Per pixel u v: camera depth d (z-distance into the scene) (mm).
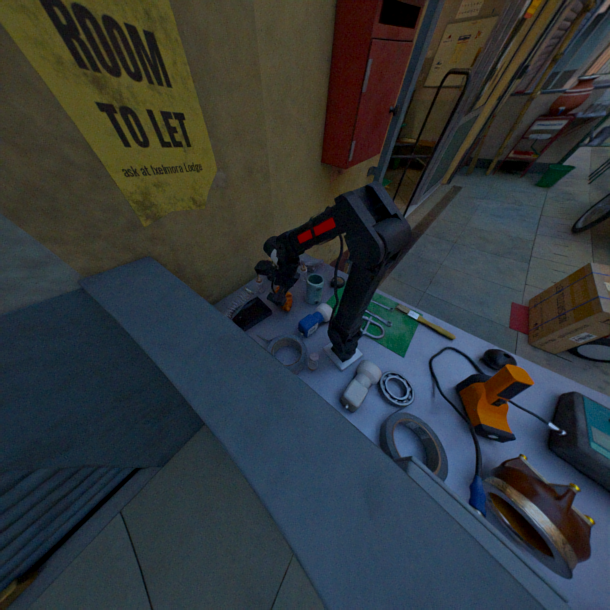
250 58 477
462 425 499
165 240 500
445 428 492
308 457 248
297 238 441
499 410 477
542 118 3659
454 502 289
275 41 503
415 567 209
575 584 387
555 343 1504
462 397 526
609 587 392
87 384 543
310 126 684
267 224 738
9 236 354
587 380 1451
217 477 999
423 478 300
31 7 303
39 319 418
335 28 604
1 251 356
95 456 685
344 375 556
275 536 902
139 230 454
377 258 292
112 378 581
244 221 651
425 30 869
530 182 3890
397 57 688
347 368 570
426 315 718
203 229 558
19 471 646
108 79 351
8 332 403
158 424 828
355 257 321
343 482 237
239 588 837
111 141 374
